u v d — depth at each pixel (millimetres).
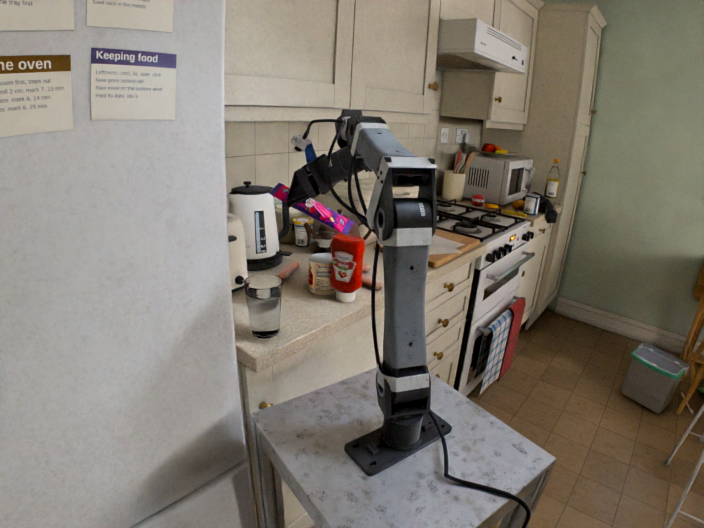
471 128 2553
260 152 1400
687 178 2268
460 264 1426
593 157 2648
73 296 479
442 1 1458
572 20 2110
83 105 428
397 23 1311
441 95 2181
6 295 411
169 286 588
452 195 2307
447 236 1574
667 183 2361
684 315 2451
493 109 2036
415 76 1468
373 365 1247
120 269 522
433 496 578
